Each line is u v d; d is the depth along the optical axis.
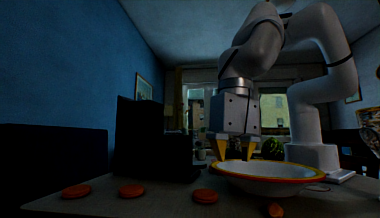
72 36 1.227
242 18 2.124
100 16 1.551
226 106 0.308
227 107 0.309
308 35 0.402
